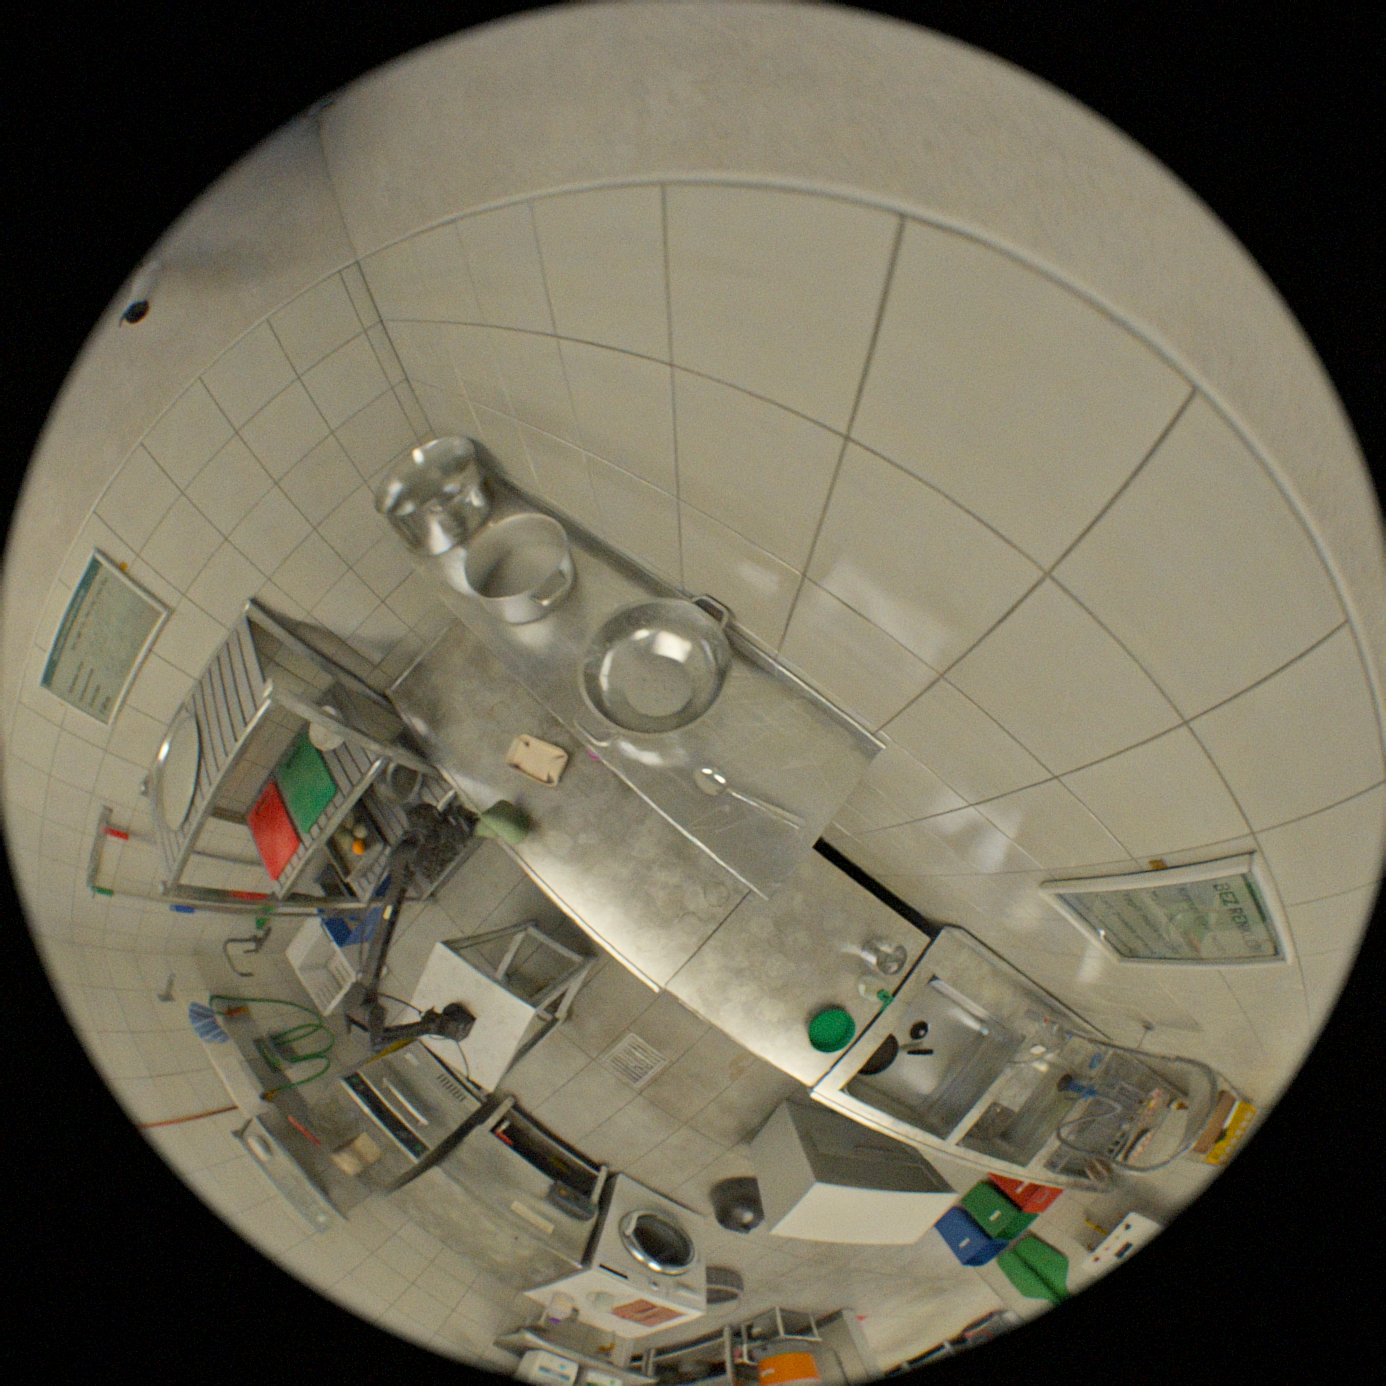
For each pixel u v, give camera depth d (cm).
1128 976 49.8
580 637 76.4
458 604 79.8
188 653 62.7
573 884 120.7
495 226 27.0
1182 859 27.4
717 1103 155.6
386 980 172.8
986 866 68.7
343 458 79.7
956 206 10.1
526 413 60.5
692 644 71.3
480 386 61.8
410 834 81.5
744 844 63.2
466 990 104.2
